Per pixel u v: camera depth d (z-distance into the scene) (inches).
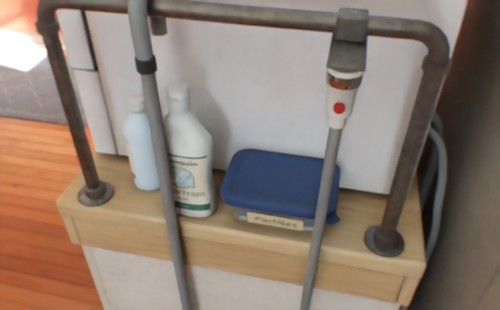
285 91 27.32
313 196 27.18
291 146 29.84
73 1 21.94
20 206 64.37
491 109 26.53
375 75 25.43
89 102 31.31
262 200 26.74
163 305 37.06
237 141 30.58
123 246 32.38
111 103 30.93
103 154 34.82
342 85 18.84
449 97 36.73
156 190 31.69
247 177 28.51
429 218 37.64
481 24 30.60
